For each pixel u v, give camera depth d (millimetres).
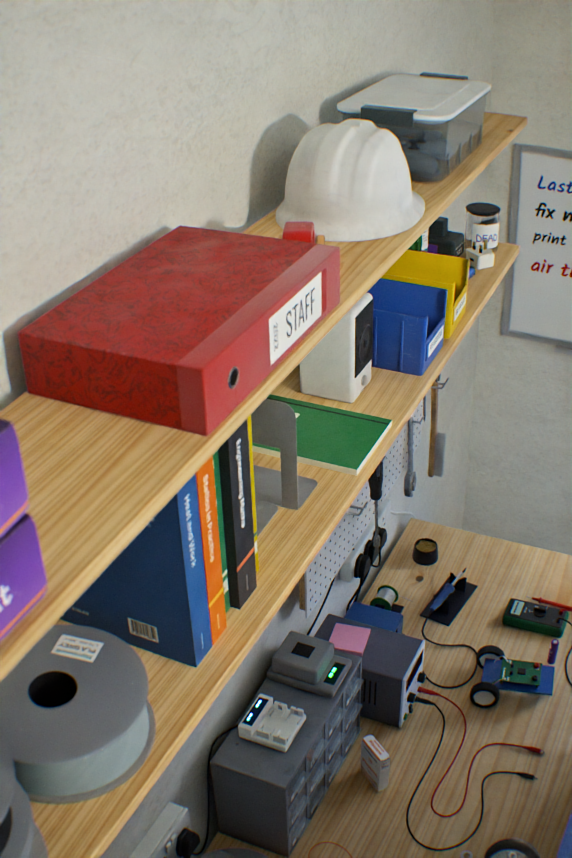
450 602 2361
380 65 1843
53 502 844
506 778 1885
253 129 1415
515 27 2575
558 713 2031
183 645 1069
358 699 1955
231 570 1136
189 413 926
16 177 958
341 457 1424
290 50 1471
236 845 1767
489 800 1838
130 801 914
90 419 964
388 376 1649
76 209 1066
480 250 2028
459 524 3436
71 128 1023
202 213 1330
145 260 1130
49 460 902
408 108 1553
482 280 1993
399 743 1985
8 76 907
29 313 1028
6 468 671
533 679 2035
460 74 2374
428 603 2361
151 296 1039
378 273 1282
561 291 2896
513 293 2970
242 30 1318
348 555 2127
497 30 2602
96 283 1076
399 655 1996
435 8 2093
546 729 1993
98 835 876
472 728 2011
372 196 1353
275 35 1413
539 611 2263
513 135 1905
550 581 2416
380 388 1615
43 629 722
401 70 1960
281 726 1730
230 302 1020
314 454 1432
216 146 1326
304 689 1822
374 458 1437
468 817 1805
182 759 1627
